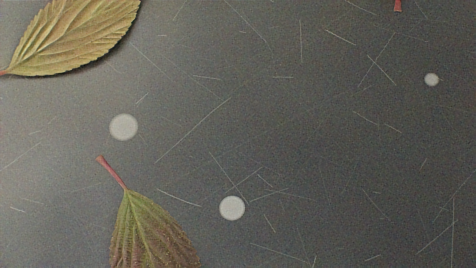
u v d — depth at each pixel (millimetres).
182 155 436
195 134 439
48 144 441
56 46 456
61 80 451
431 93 440
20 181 435
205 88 446
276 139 436
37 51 453
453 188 425
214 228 424
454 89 440
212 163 434
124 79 450
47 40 458
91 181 434
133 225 424
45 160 438
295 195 427
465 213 421
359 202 424
